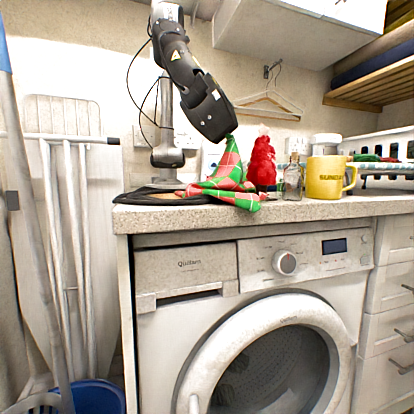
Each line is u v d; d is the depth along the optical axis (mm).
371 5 757
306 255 465
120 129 827
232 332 394
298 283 473
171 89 688
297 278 456
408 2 853
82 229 793
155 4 431
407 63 766
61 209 765
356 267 513
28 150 718
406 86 978
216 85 385
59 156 749
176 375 408
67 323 752
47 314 472
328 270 485
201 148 871
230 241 415
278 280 440
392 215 516
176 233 371
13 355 757
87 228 748
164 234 364
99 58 769
